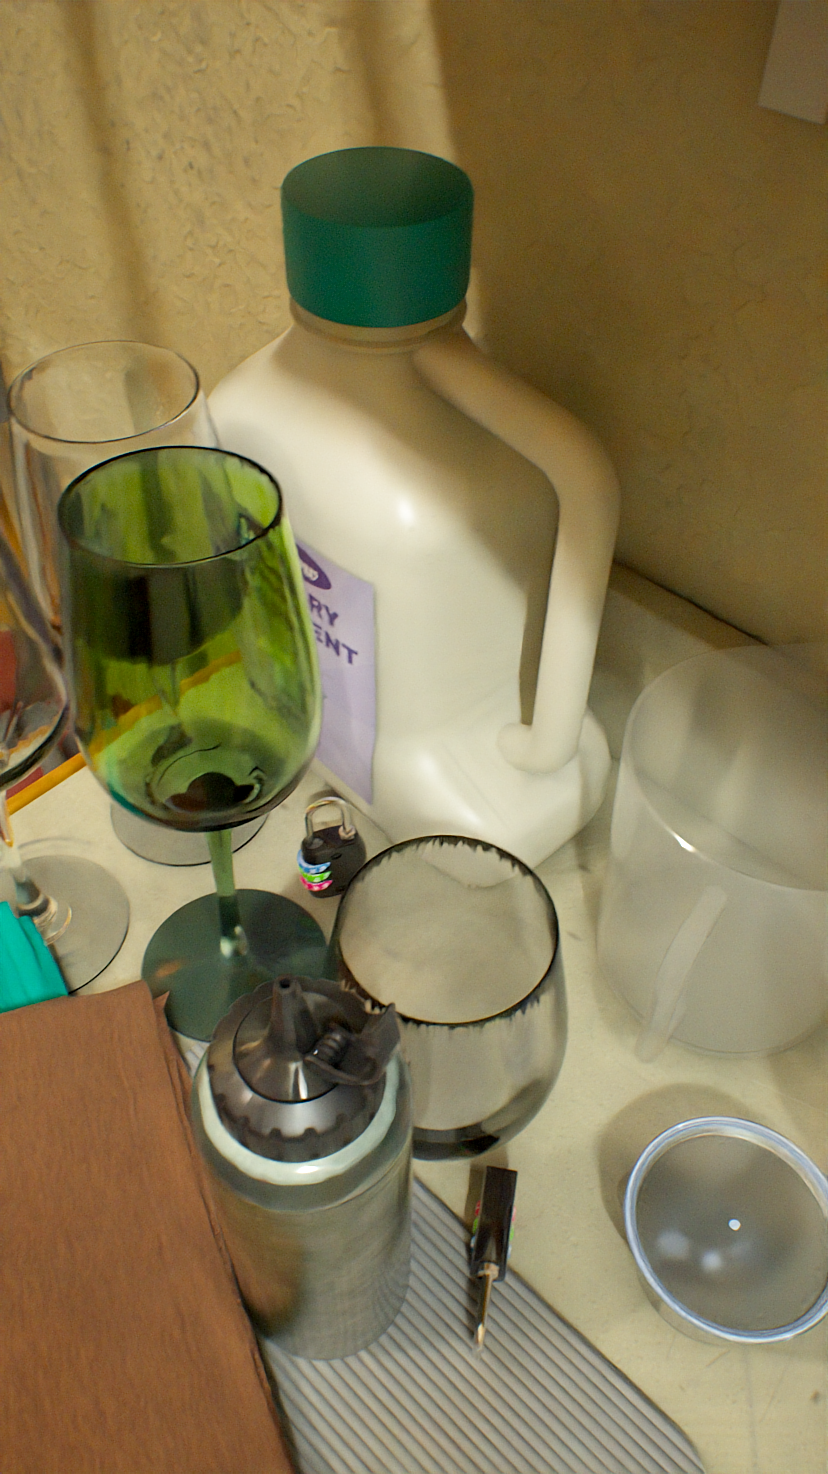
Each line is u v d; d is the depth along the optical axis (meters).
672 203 0.412
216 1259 0.394
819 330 0.399
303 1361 0.391
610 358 0.469
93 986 0.491
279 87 0.516
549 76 0.418
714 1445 0.380
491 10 0.420
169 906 0.518
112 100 0.607
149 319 0.699
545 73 0.419
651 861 0.538
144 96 0.587
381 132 0.489
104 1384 0.359
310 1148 0.276
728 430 0.448
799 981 0.496
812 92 0.353
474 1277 0.404
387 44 0.462
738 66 0.369
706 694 0.507
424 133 0.473
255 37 0.510
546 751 0.475
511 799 0.495
